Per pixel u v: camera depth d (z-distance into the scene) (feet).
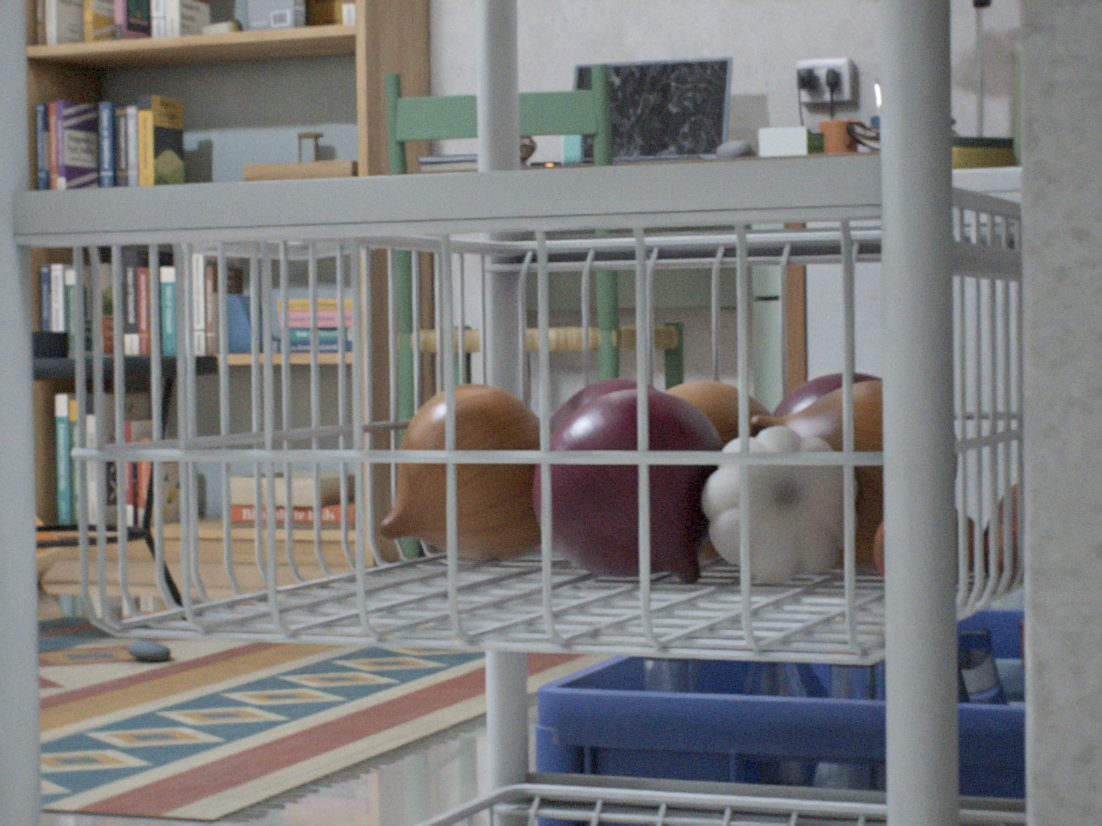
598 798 3.552
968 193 2.410
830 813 3.423
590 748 3.821
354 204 2.269
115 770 8.175
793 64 15.469
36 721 2.441
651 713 3.778
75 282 2.530
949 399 2.070
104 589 2.485
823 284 5.990
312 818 7.366
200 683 10.251
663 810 3.507
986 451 5.853
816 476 2.802
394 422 3.232
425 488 3.138
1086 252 1.892
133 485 16.350
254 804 7.551
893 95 2.060
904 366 2.062
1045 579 1.913
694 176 2.144
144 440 16.340
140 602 13.655
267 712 9.415
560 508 2.860
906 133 2.054
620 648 2.318
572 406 3.336
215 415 17.041
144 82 17.165
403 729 8.953
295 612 2.703
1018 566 2.707
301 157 16.723
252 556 15.940
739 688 4.881
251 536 15.908
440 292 3.374
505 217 2.214
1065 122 1.895
